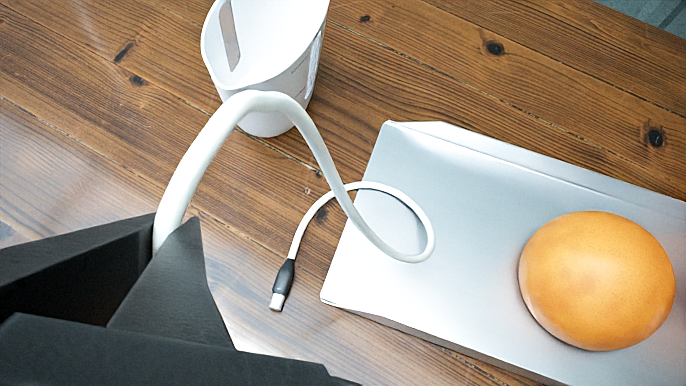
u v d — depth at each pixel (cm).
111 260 8.6
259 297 35.1
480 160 41.6
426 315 35.3
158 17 46.3
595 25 50.1
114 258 8.6
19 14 45.2
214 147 10.4
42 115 40.5
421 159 41.2
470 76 45.9
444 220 38.8
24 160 38.6
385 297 35.7
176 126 41.0
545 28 49.4
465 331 35.0
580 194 40.8
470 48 47.4
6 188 37.4
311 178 39.8
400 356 34.0
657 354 35.3
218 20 35.3
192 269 7.8
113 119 40.9
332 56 45.7
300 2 39.8
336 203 38.9
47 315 7.2
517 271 37.3
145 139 40.2
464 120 43.5
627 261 30.9
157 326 5.8
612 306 30.8
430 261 37.2
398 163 40.9
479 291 36.4
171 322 6.0
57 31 44.6
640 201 40.2
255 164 40.0
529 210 39.8
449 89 45.0
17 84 41.7
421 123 41.3
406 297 35.8
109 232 8.8
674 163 43.1
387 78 45.0
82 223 36.6
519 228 39.0
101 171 38.7
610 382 34.2
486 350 34.5
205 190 38.6
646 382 34.3
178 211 9.8
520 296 36.5
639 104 45.9
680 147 43.9
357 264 36.7
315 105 43.0
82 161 38.9
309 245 37.2
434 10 49.4
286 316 34.7
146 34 45.2
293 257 35.8
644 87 46.8
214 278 35.5
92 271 8.1
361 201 39.0
